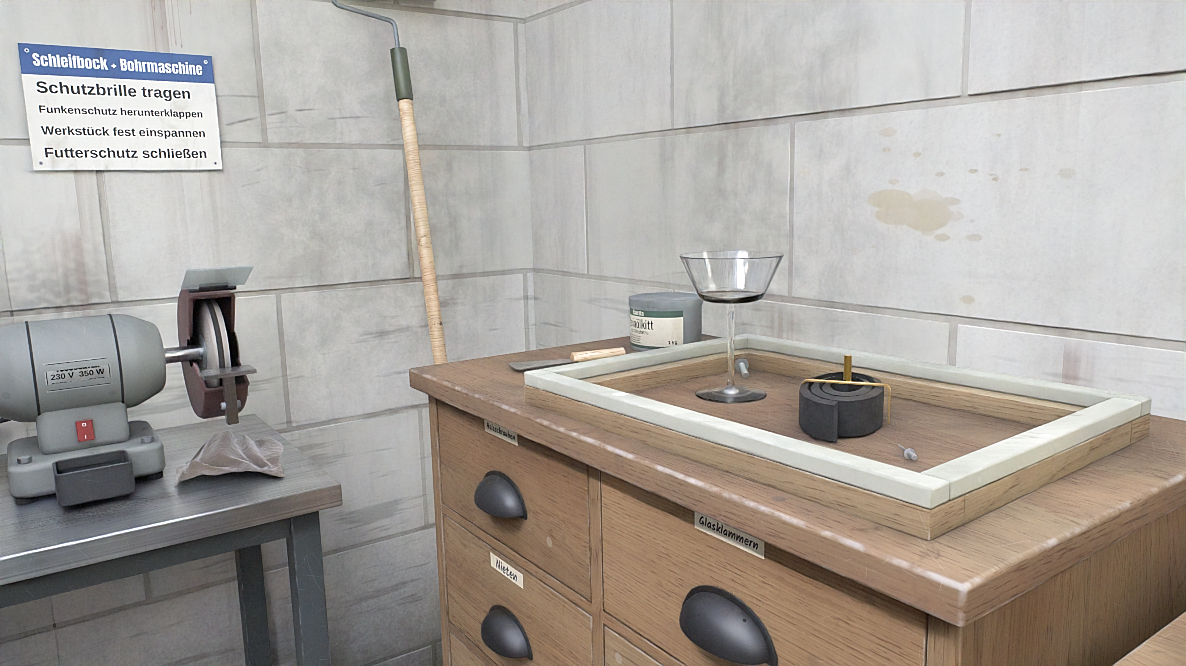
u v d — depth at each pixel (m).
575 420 0.803
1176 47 0.760
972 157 0.932
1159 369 0.803
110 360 1.048
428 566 1.684
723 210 1.264
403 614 1.664
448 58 1.583
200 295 1.115
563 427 0.780
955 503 0.525
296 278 1.466
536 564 0.892
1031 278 0.893
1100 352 0.845
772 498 0.588
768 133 1.174
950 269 0.969
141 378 1.074
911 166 0.995
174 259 1.350
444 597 1.107
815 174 1.113
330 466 1.542
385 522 1.618
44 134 1.226
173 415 1.377
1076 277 0.855
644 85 1.382
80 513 0.973
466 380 0.989
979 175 0.928
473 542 1.017
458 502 1.040
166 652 1.414
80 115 1.248
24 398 1.004
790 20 1.118
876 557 0.498
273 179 1.424
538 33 1.625
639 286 1.452
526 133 1.696
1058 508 0.557
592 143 1.522
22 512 0.982
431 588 1.694
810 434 0.728
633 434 0.732
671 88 1.331
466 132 1.622
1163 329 0.796
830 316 1.118
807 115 1.116
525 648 0.926
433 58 1.566
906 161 1.000
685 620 0.654
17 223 1.225
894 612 0.518
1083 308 0.853
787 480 0.596
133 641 1.382
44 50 1.214
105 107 1.266
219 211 1.381
